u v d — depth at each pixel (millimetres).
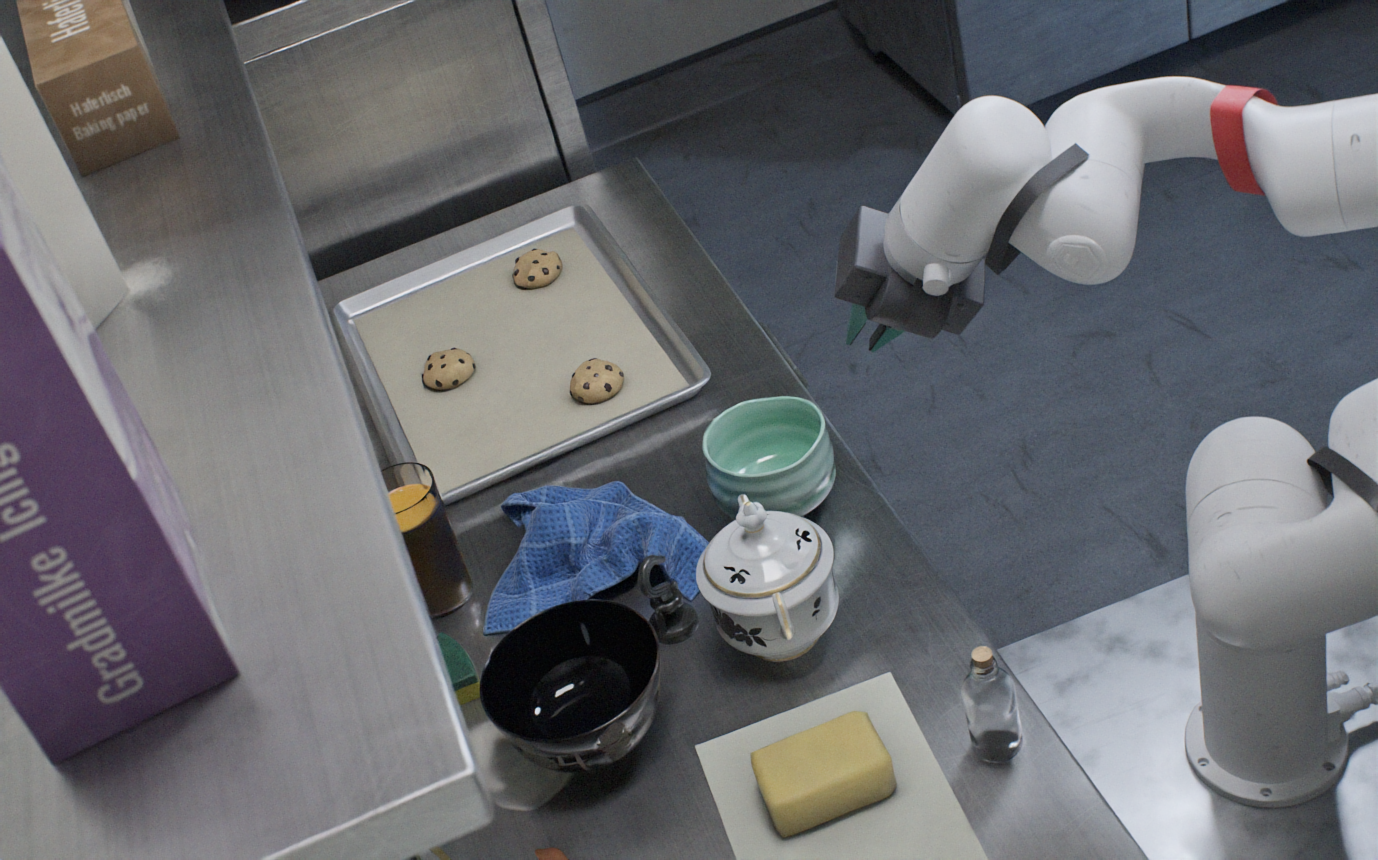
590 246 2032
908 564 1511
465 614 1594
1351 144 1111
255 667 749
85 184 1158
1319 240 3206
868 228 1313
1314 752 1363
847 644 1455
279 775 696
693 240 1994
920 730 1366
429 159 2132
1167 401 2964
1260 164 1154
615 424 1729
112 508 683
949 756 1341
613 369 1791
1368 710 1416
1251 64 3727
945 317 1302
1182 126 1233
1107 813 1267
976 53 3451
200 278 1023
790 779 1306
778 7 4076
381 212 2148
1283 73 3670
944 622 1449
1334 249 3175
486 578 1626
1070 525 2790
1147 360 3058
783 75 4168
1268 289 3131
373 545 794
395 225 2164
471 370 1873
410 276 2042
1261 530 1155
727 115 4090
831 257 3534
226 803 691
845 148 3850
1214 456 1238
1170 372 3019
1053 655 1538
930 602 1470
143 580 705
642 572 1466
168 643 724
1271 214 3301
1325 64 3659
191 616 722
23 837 702
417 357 1932
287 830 672
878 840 1295
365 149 2098
